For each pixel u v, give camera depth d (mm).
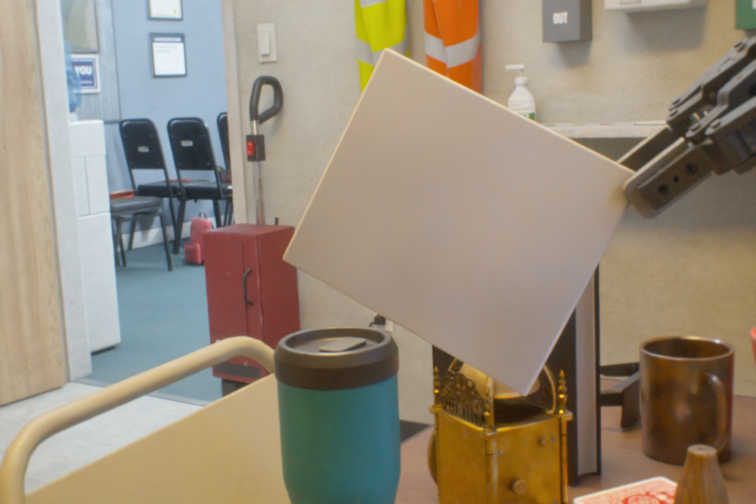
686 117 522
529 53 2611
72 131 4156
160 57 7419
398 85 523
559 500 747
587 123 2490
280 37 3054
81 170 4204
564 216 504
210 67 7876
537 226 507
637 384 983
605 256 2576
